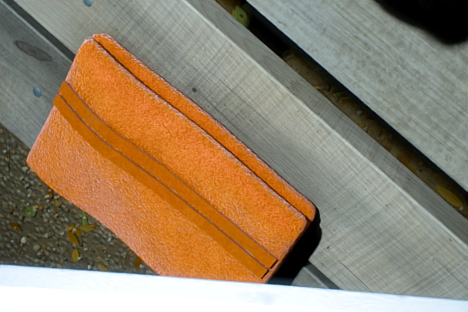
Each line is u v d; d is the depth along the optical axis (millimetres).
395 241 672
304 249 715
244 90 672
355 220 680
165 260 715
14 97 783
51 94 762
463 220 674
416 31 287
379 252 683
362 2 291
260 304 56
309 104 660
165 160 672
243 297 58
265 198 646
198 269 704
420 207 650
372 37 294
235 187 649
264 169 677
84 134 686
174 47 683
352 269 702
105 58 671
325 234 699
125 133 672
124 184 697
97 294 56
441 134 299
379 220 670
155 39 688
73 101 683
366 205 670
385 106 304
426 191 672
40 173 740
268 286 61
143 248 723
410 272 679
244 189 647
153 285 59
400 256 676
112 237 1413
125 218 719
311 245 710
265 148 687
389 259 682
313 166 675
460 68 286
